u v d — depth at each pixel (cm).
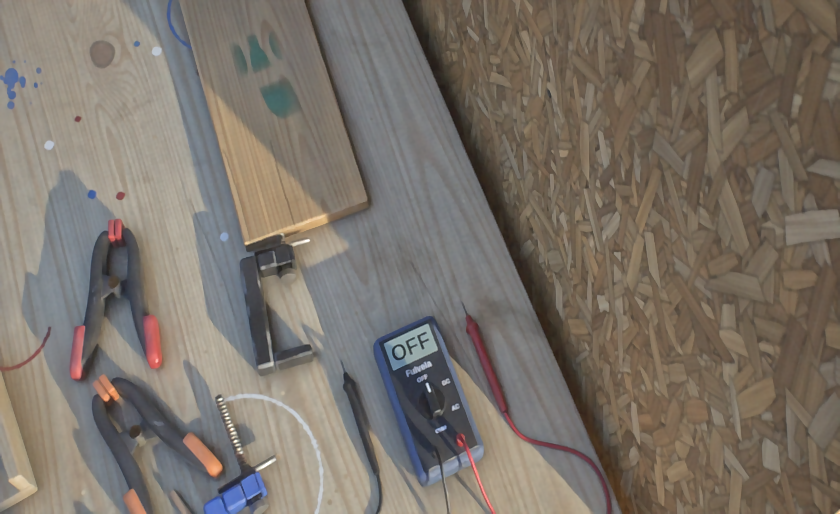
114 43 122.6
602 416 103.6
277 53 119.8
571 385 111.2
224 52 119.8
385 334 107.5
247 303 106.7
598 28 75.1
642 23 67.9
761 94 56.6
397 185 114.8
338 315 108.4
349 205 111.7
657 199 74.0
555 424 103.5
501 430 103.3
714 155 63.8
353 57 121.9
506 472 101.5
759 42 55.3
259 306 106.4
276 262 108.7
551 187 96.8
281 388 105.1
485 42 103.5
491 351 106.7
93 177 115.3
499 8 95.9
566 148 89.5
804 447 64.5
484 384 105.2
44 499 100.8
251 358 106.5
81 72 120.9
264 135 115.3
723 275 67.6
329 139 115.0
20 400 104.9
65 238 112.2
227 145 114.7
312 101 117.1
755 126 58.2
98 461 102.3
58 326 108.1
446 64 121.7
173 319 108.3
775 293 61.8
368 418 103.8
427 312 108.5
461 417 100.5
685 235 71.3
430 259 111.1
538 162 98.4
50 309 108.8
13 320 108.4
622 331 89.9
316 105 116.9
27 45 122.4
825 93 51.1
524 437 102.6
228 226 112.8
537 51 89.2
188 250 111.6
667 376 82.8
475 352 106.7
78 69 121.1
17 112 118.7
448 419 100.4
